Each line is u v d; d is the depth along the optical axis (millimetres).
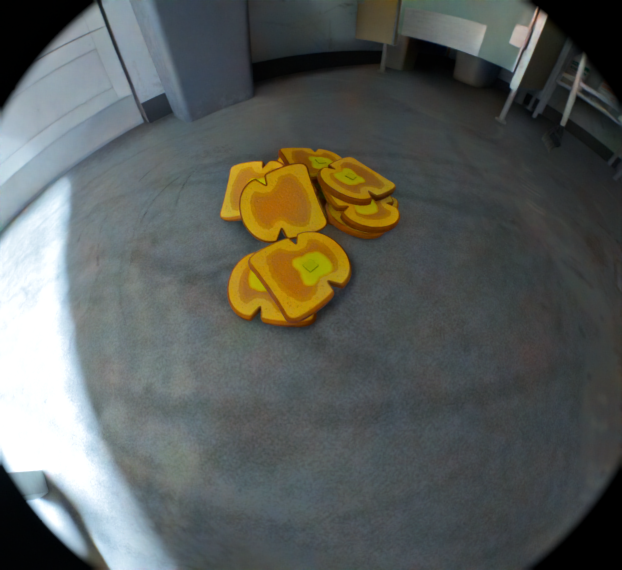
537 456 197
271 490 208
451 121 664
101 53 392
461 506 183
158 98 659
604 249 389
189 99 579
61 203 494
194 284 338
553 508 150
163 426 238
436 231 386
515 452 207
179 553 154
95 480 185
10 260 390
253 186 348
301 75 915
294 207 363
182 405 254
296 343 296
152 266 356
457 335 295
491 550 142
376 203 375
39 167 507
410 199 426
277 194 356
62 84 371
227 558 159
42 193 559
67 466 185
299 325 300
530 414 229
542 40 397
